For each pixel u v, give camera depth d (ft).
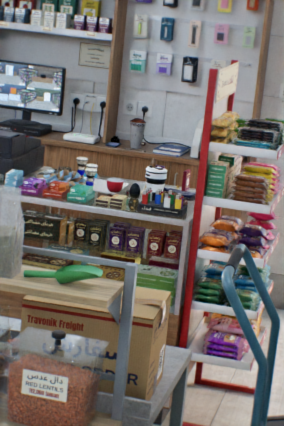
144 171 19.696
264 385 8.872
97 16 20.234
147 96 20.560
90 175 15.274
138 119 19.836
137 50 20.376
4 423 8.450
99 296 8.137
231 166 14.907
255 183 14.254
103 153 19.811
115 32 19.731
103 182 16.020
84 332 9.067
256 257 14.440
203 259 15.621
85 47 20.592
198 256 14.553
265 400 10.127
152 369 9.227
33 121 20.454
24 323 9.162
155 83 20.435
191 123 20.464
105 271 15.433
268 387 10.099
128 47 20.421
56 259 15.474
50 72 20.052
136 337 8.985
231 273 8.898
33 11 20.072
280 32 19.755
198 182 14.271
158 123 20.612
